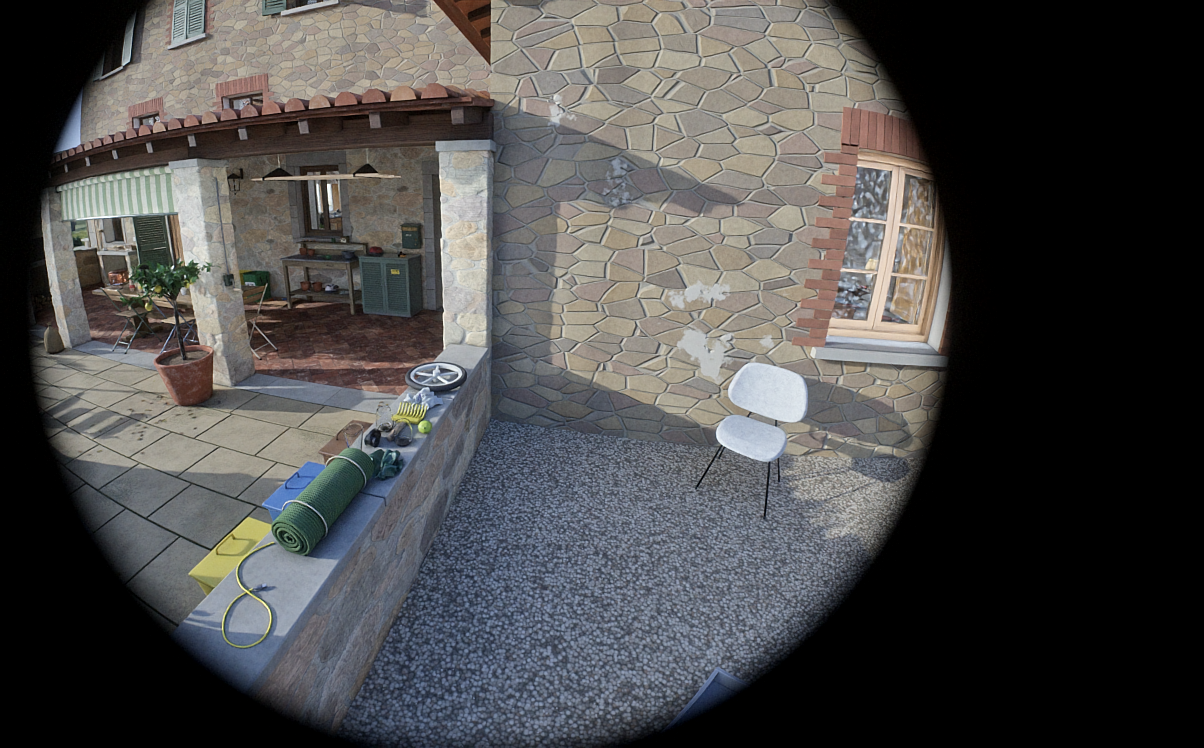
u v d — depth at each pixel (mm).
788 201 2463
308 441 3101
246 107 2590
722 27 2284
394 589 1707
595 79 2565
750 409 2670
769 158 2426
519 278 3060
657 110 2524
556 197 2835
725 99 2401
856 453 2752
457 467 2553
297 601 1080
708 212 2613
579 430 3281
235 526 2216
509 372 3296
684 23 2335
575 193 2796
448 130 2795
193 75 6619
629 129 2599
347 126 2968
